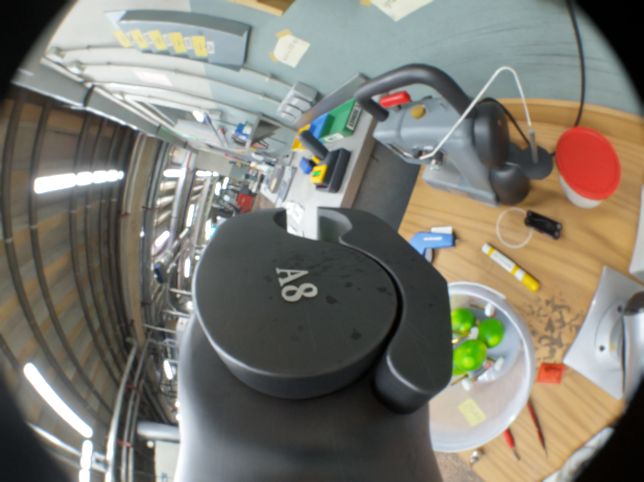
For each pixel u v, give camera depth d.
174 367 4.264
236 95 0.674
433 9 0.109
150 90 0.598
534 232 0.194
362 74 0.361
